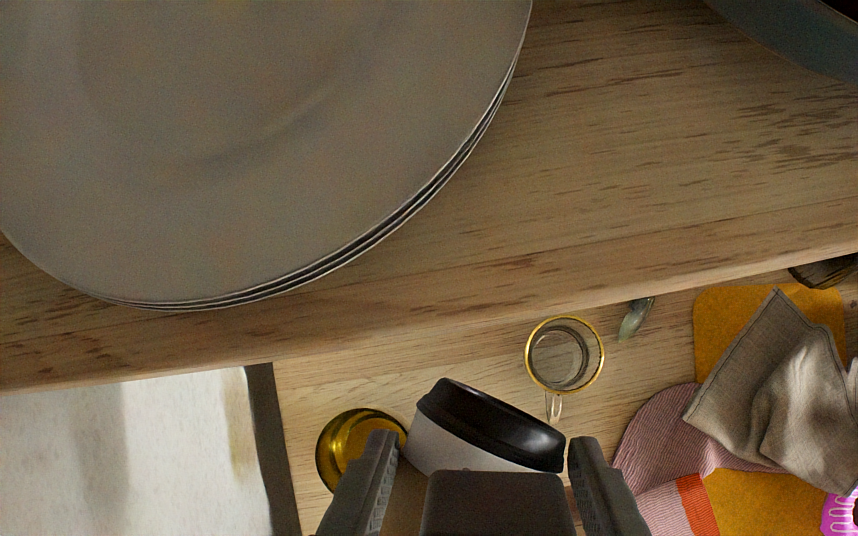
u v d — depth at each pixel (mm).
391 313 181
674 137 187
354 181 157
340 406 580
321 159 161
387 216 153
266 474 595
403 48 165
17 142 170
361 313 181
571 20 195
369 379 584
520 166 187
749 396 554
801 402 533
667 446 557
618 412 569
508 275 182
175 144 175
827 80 189
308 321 181
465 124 156
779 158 185
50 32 181
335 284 183
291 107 174
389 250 184
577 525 552
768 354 566
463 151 162
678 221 182
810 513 537
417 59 163
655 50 192
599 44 193
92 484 300
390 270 183
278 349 181
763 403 544
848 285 579
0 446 231
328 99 170
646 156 186
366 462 230
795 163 184
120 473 333
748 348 568
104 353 182
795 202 182
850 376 538
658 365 575
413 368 584
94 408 322
